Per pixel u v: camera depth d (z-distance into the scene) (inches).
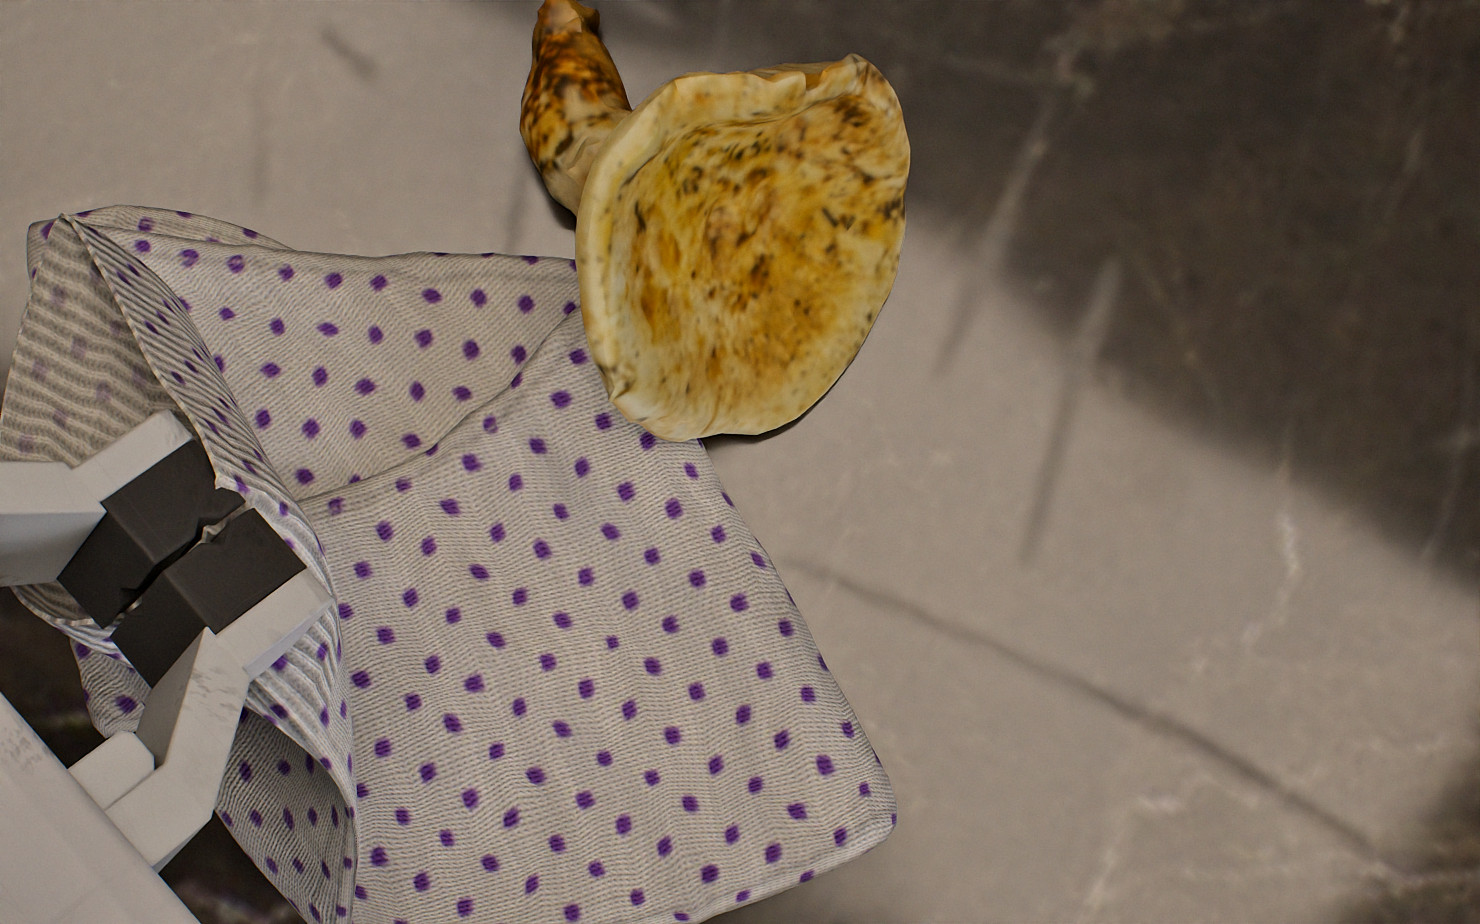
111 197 17.64
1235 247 17.76
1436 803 17.44
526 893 17.17
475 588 17.24
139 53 17.74
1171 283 17.73
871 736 17.41
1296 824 17.41
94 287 15.54
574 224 17.69
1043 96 17.83
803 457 17.57
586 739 17.19
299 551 14.65
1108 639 17.50
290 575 13.96
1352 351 17.71
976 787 17.39
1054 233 17.75
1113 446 17.62
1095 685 17.47
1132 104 17.84
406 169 17.70
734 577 17.05
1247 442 17.64
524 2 17.82
